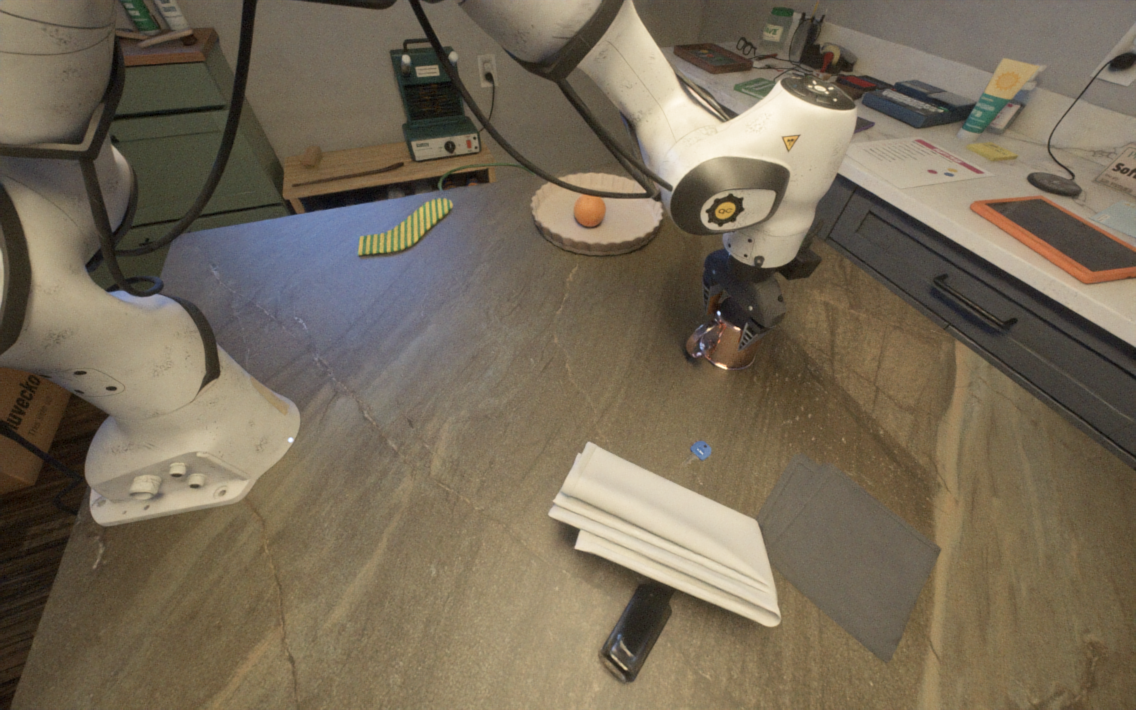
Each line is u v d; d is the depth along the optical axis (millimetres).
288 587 443
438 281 781
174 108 1284
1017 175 938
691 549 414
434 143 1689
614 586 456
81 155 267
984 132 1104
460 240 870
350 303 732
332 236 861
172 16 1273
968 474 562
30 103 235
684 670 410
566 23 255
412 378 630
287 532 479
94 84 256
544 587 453
